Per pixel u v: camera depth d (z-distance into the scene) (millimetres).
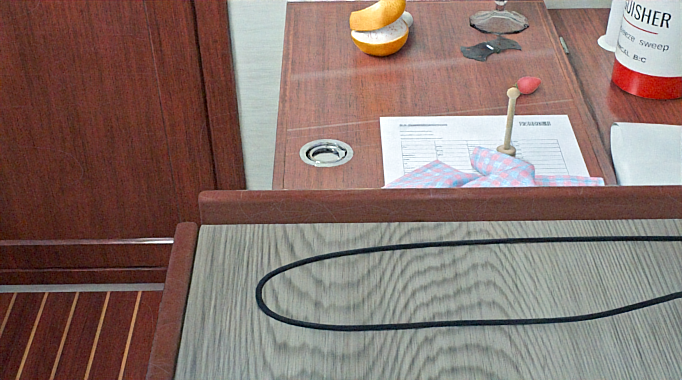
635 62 1210
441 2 1421
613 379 515
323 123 1161
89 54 1492
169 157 1622
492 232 614
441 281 577
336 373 519
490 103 1196
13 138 1597
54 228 1731
